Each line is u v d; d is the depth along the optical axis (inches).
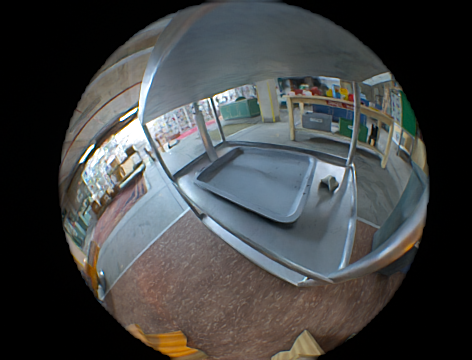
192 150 102.23
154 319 8.69
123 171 155.09
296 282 14.19
